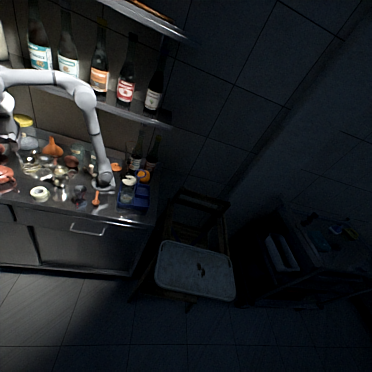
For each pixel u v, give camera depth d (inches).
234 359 52.51
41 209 30.43
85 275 53.66
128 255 45.70
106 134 40.87
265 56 32.00
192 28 29.09
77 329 45.27
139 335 48.57
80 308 48.15
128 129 40.27
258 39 30.38
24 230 35.43
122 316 50.05
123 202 34.81
